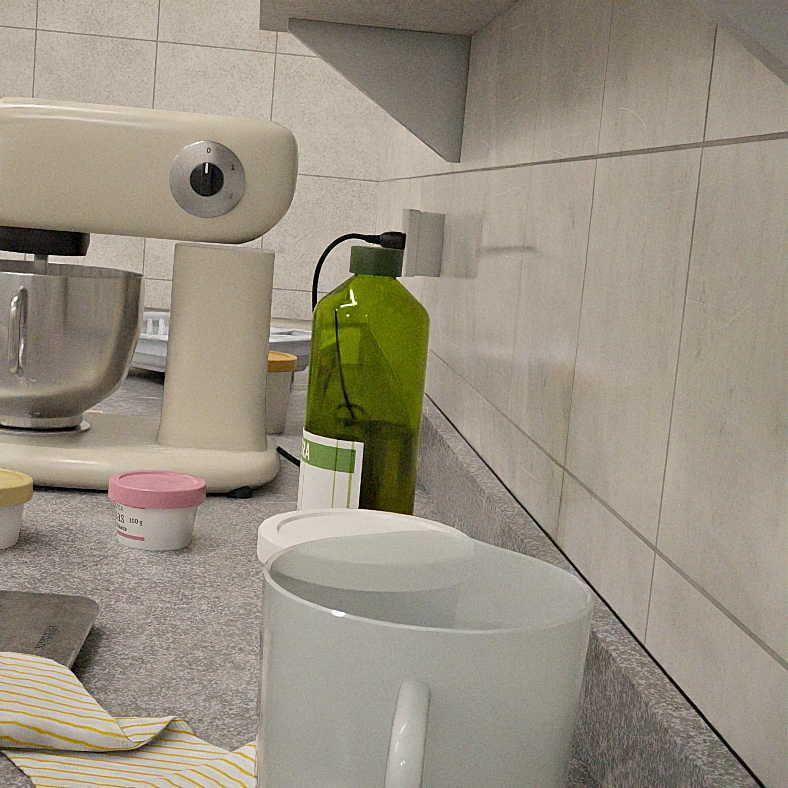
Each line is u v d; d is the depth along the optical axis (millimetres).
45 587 906
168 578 952
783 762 493
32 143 1196
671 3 698
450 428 1288
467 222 1315
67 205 1207
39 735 637
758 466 537
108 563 976
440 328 1446
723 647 561
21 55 2207
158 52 2229
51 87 2219
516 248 1062
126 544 1027
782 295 525
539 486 922
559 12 965
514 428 1020
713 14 476
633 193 743
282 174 1234
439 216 1469
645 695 597
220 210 1221
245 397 1257
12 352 1149
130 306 1246
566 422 859
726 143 601
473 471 1082
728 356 580
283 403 1576
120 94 2232
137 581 938
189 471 1199
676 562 628
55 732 638
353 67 1365
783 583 505
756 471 539
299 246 2301
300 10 1292
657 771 570
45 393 1212
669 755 557
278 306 2313
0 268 1349
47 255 1269
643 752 591
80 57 2217
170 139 1208
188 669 775
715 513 582
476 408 1191
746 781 511
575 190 879
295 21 1352
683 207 655
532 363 973
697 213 633
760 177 557
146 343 1863
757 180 560
